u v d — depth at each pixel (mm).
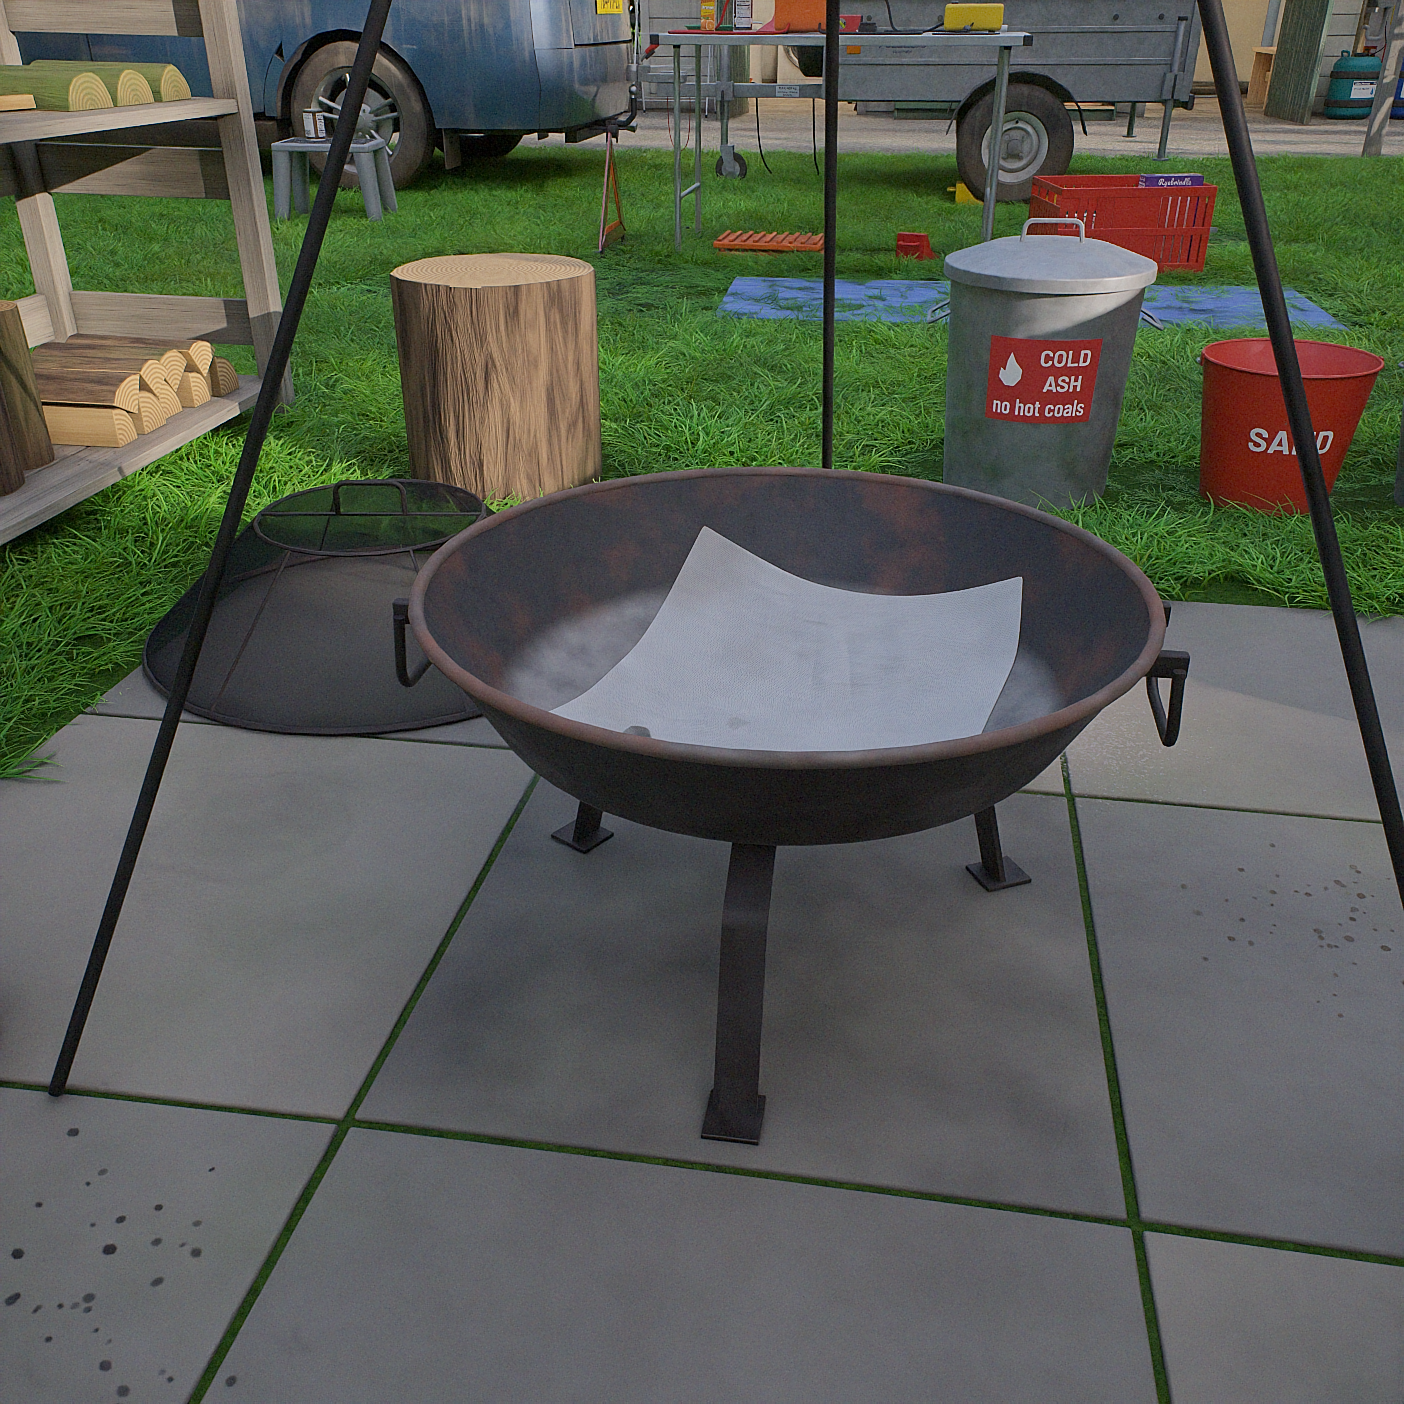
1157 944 1260
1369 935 1276
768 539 1376
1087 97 5811
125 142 6285
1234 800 1491
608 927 1279
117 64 2432
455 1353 877
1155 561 2050
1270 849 1404
